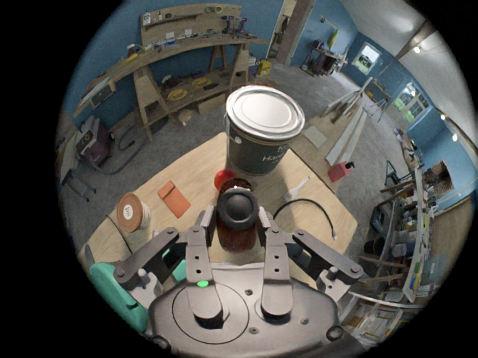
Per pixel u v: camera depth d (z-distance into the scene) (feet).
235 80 4.915
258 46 5.962
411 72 7.466
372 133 8.112
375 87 14.439
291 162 1.255
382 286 1.800
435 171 7.199
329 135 3.159
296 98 6.875
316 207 1.085
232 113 0.680
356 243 3.519
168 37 2.255
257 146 0.712
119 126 3.137
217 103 4.804
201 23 2.745
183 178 0.910
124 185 2.436
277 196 1.051
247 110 0.729
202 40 2.448
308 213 1.039
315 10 4.857
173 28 2.159
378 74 12.724
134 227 0.467
